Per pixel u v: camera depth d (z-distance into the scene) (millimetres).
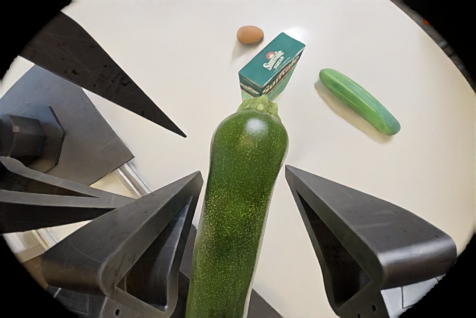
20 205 62
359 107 390
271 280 433
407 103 419
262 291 433
